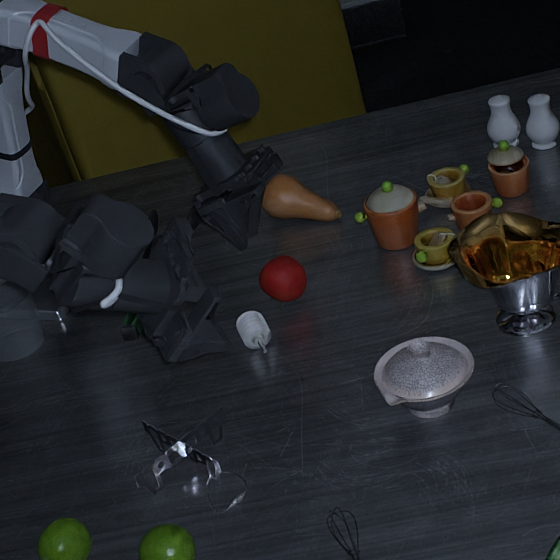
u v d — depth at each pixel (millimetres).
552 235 1543
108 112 3065
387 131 2064
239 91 1557
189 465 1513
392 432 1475
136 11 3021
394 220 1736
